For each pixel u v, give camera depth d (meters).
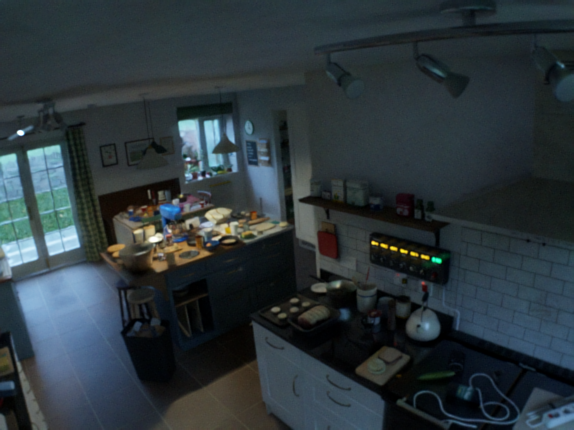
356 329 2.279
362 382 1.830
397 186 2.239
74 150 5.542
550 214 1.258
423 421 1.537
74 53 0.773
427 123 1.993
